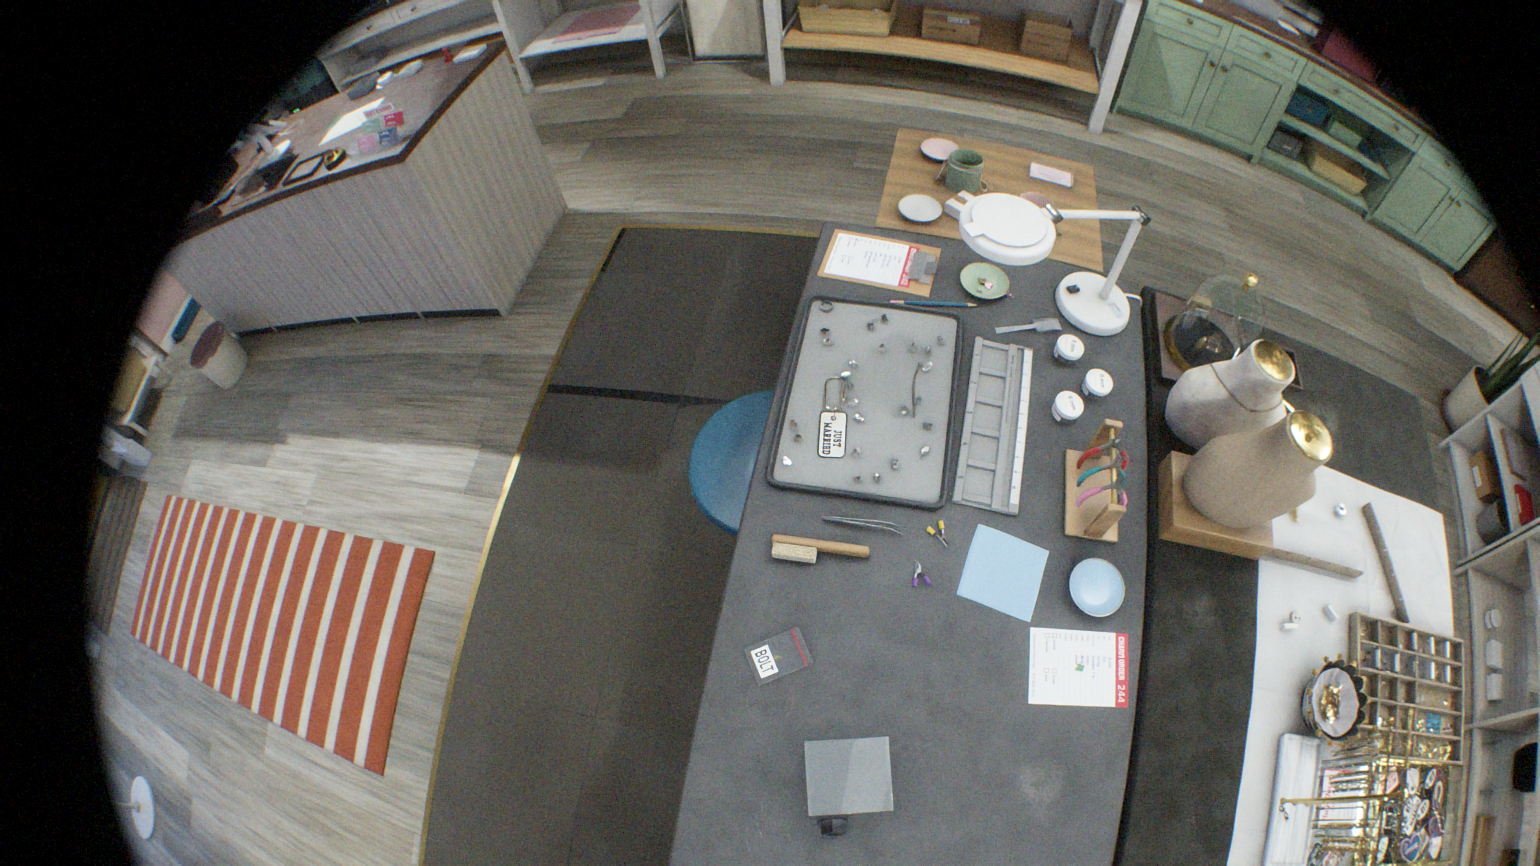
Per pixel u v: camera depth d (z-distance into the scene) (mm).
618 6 2457
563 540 1940
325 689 1813
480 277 1930
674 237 2253
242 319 2088
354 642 1856
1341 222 2399
